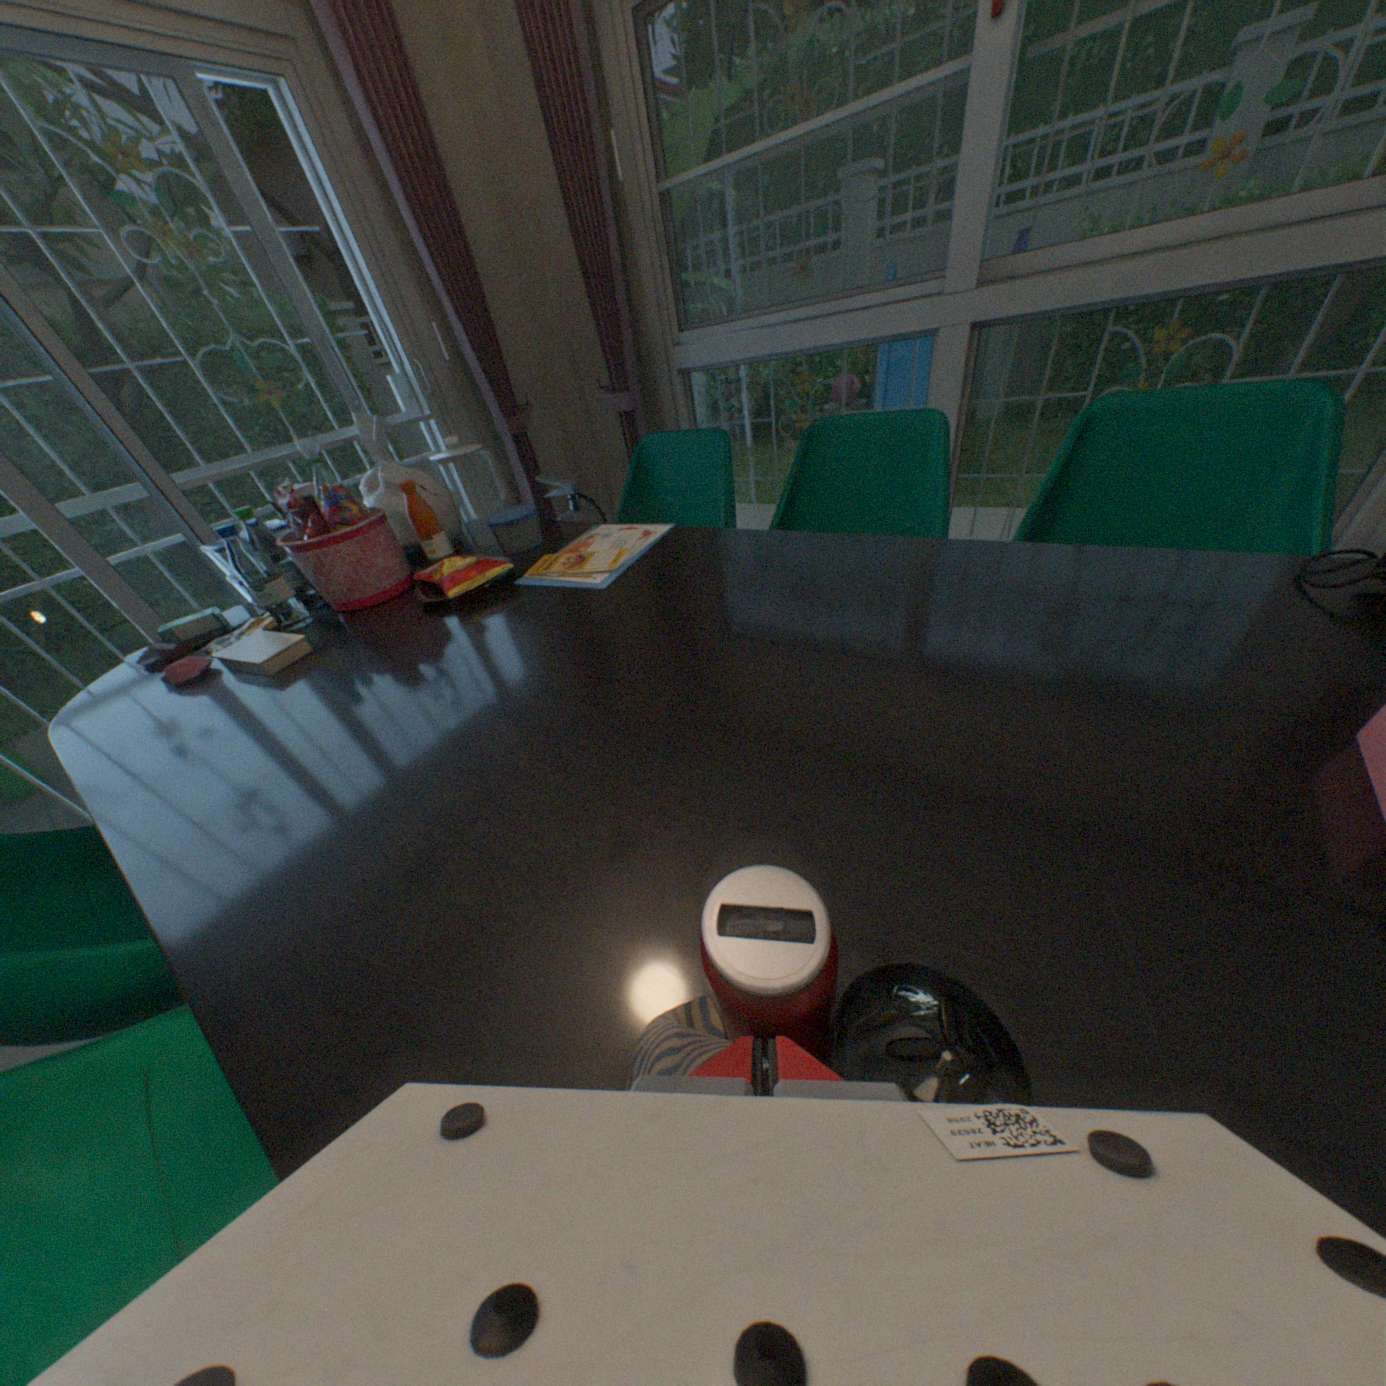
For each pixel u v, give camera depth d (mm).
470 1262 50
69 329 1268
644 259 1932
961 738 487
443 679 764
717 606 795
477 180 1985
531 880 444
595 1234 53
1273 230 1169
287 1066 355
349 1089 336
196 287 1433
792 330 1811
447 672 779
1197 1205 53
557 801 515
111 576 1451
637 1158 64
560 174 1733
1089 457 1042
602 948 383
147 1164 550
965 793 436
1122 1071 275
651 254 1922
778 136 1532
